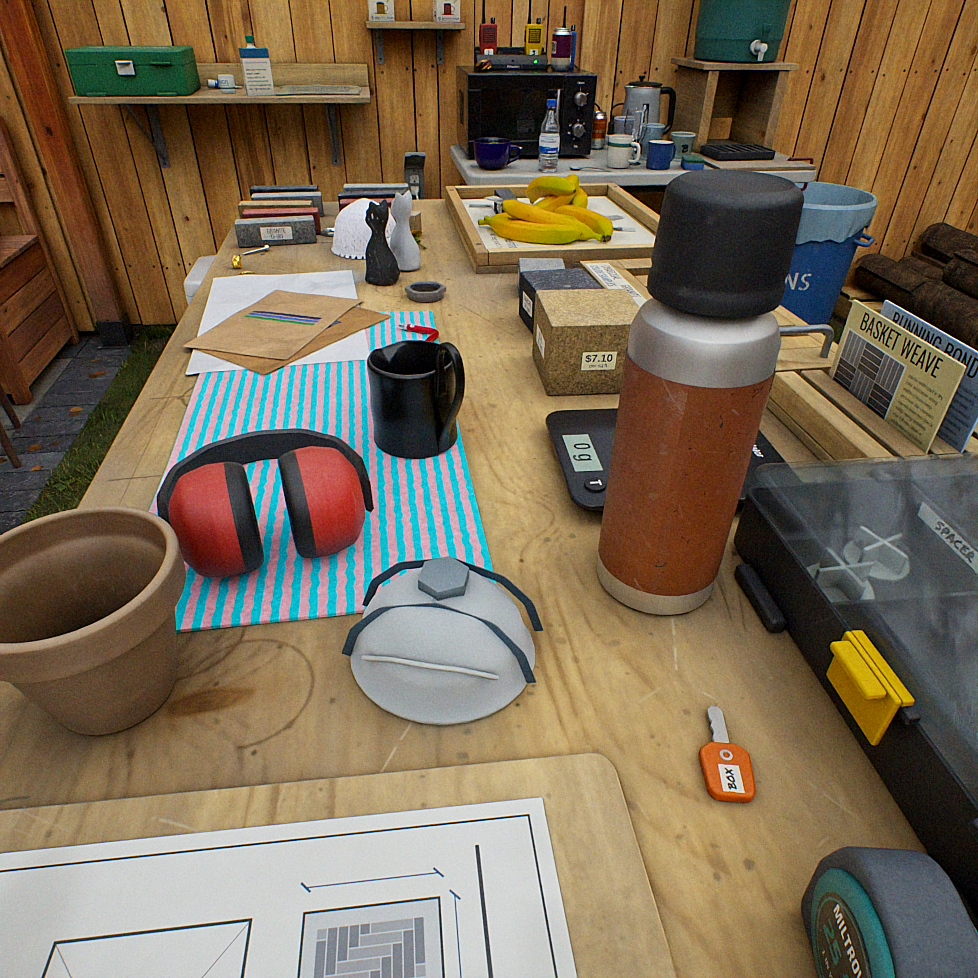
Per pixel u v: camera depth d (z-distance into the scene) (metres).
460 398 0.577
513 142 2.384
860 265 3.207
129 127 2.535
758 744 0.393
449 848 0.335
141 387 2.567
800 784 0.373
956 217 3.237
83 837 0.338
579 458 0.603
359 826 0.343
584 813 0.352
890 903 0.252
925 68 2.835
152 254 2.798
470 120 2.324
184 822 0.345
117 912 0.309
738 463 0.407
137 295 2.882
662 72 2.696
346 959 0.295
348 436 0.657
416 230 1.209
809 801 0.365
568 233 1.135
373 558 0.514
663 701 0.416
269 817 0.348
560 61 2.350
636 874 0.328
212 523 0.444
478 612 0.400
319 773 0.374
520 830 0.343
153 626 0.351
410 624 0.394
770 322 0.373
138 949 0.298
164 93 2.190
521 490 0.594
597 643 0.453
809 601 0.431
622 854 0.335
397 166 2.746
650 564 0.447
